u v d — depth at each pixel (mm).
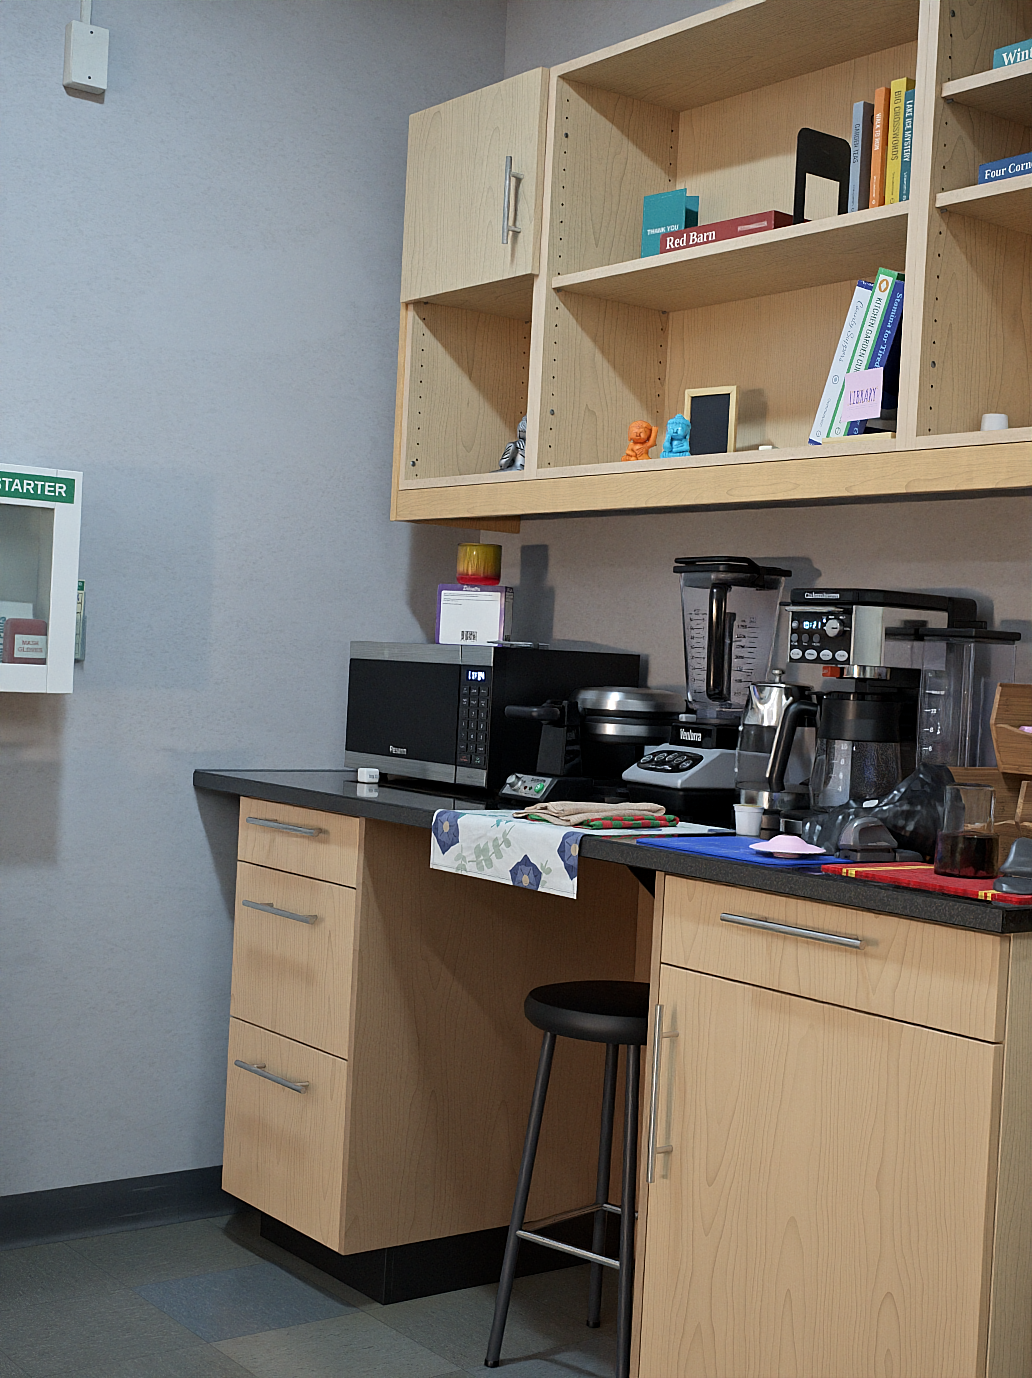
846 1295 2286
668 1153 2553
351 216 3829
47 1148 3515
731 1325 2445
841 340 2863
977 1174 2132
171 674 3627
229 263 3663
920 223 2680
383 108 3864
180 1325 3128
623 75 3359
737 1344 2435
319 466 3810
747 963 2441
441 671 3503
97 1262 3423
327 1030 3277
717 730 3107
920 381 2676
